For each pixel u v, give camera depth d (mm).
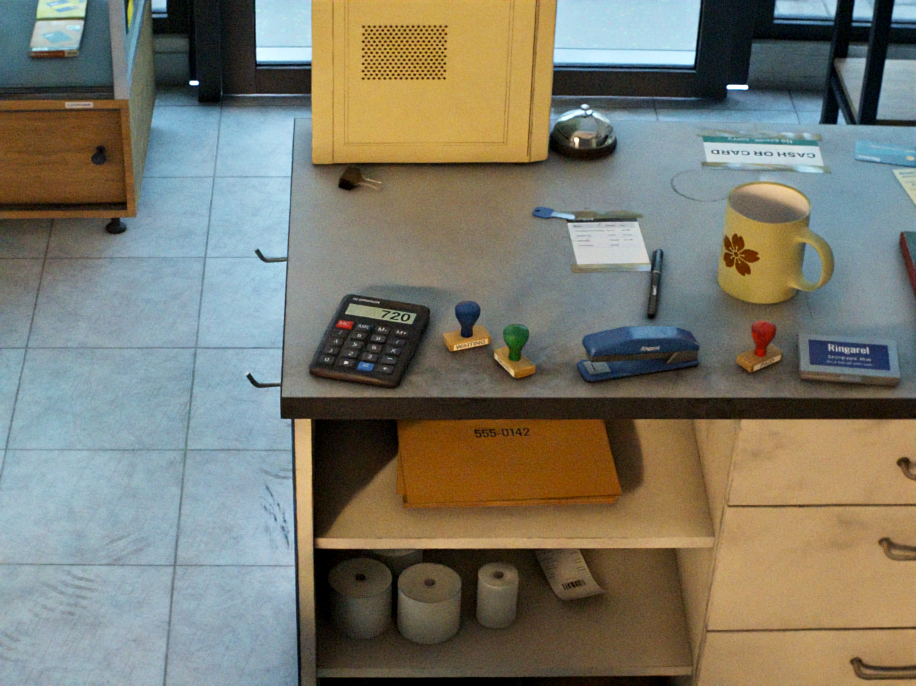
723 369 2438
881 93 4325
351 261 2596
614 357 2410
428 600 2724
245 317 3994
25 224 4234
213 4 4458
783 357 2458
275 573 3444
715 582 2602
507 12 2620
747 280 2524
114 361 3881
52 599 3385
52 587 3407
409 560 2802
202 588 3413
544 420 2726
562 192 2727
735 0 4484
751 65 4676
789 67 4679
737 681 2722
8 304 4017
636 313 2521
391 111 2712
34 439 3701
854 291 2566
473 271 2583
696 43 4575
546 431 2709
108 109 3991
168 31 4625
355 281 2563
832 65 4457
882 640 2678
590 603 2835
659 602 2838
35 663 3270
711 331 2495
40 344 3919
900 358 2461
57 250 4162
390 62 2663
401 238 2637
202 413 3766
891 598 2628
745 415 2413
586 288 2560
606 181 2750
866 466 2479
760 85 4711
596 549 2920
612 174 2764
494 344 2468
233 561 3465
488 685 3095
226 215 4266
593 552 2915
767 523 2537
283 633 3336
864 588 2615
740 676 2716
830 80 4482
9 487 3599
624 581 2870
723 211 2700
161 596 3396
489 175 2756
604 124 2786
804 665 2705
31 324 3968
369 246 2622
